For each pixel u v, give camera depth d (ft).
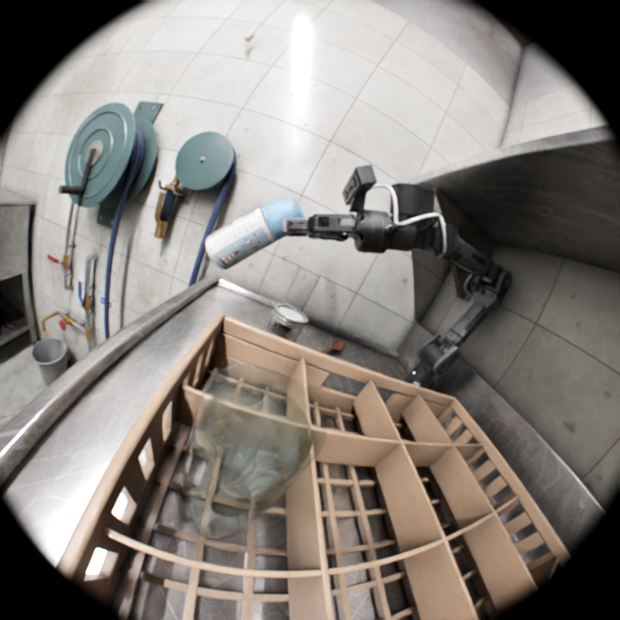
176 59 0.918
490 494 0.615
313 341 1.821
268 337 0.879
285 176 1.702
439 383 1.690
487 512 0.403
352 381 1.490
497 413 1.035
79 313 1.973
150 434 0.320
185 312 1.260
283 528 0.438
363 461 0.674
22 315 1.601
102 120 0.803
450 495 0.594
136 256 1.828
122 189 1.267
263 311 1.903
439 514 0.605
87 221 1.541
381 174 1.735
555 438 0.591
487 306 1.374
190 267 1.957
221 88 1.220
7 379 1.061
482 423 1.114
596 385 0.451
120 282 1.911
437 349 1.555
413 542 0.354
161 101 1.155
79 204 1.093
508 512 0.565
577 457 0.397
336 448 0.616
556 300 0.874
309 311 2.254
